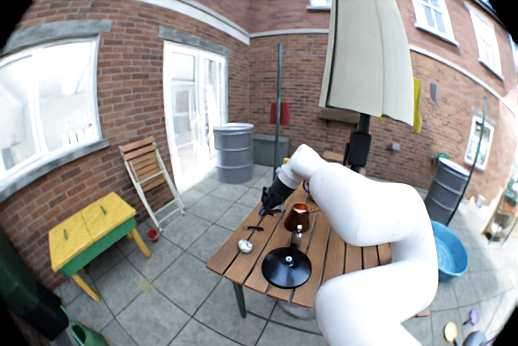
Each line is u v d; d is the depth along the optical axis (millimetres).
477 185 1455
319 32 2106
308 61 2478
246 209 1934
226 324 744
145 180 1378
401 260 147
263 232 622
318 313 113
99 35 558
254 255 516
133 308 678
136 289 833
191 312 787
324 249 531
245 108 3258
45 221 483
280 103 1728
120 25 681
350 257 483
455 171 1111
